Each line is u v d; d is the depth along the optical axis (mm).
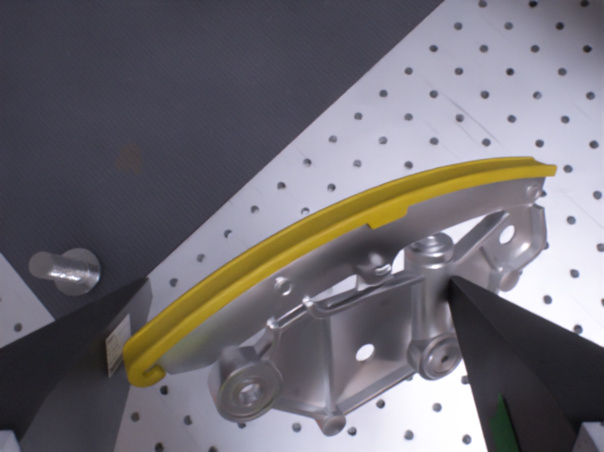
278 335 114
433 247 124
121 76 389
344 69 377
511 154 359
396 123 369
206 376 345
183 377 346
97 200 371
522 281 342
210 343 109
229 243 361
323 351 126
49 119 387
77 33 399
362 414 333
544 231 139
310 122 371
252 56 385
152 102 383
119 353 107
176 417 341
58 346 92
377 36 380
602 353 90
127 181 373
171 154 374
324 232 108
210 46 389
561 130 360
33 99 391
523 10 379
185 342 106
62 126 385
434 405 342
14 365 86
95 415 95
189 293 109
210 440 337
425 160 363
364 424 332
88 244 365
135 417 350
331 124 373
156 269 362
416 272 127
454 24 383
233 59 385
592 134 357
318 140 371
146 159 375
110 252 363
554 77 367
